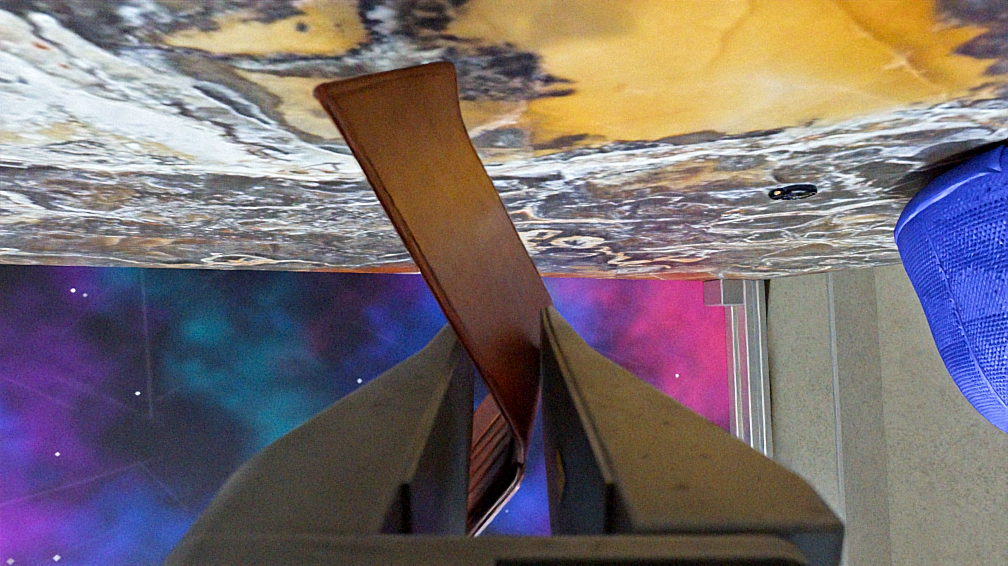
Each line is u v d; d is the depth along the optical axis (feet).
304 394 2.100
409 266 2.052
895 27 0.485
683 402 2.772
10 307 1.776
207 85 0.571
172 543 1.903
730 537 0.183
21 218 1.145
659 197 1.085
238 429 2.006
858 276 4.591
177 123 0.668
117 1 0.426
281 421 2.063
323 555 0.177
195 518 1.934
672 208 1.183
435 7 0.445
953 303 0.892
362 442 0.242
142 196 0.996
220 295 2.014
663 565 0.176
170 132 0.696
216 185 0.937
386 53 0.515
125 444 1.871
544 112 0.660
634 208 1.176
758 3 0.447
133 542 1.860
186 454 1.938
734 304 2.783
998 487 3.910
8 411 1.756
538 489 2.440
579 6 0.447
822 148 0.809
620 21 0.470
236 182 0.922
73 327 1.838
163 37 0.478
